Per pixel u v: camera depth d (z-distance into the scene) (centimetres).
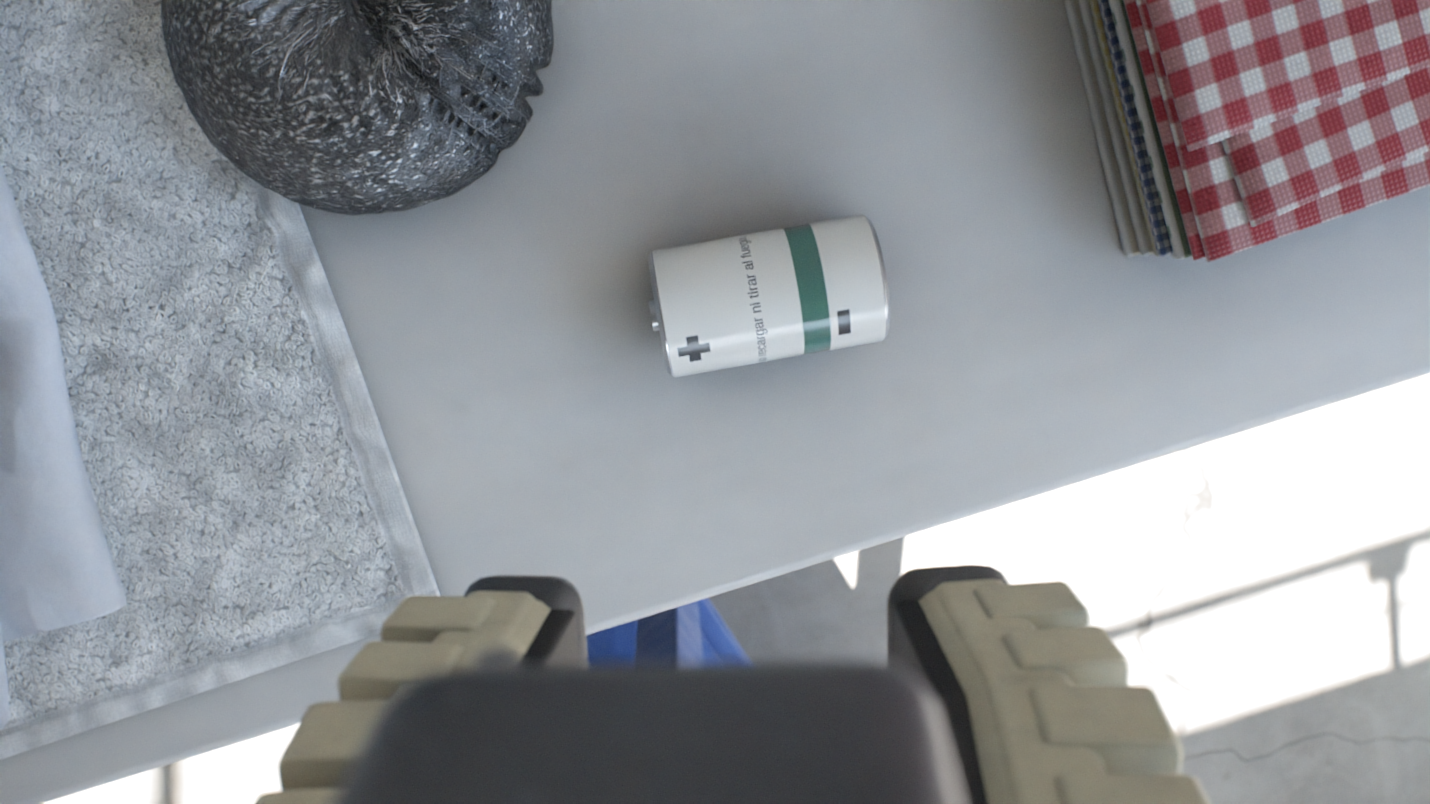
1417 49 31.5
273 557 35.0
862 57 34.4
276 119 30.4
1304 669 129.8
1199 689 129.5
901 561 125.7
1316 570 128.4
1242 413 36.5
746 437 35.7
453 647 12.7
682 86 34.3
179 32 30.3
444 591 35.8
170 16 30.4
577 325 35.0
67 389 33.6
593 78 34.1
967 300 35.5
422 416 35.1
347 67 30.5
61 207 33.4
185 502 34.6
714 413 35.6
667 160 34.5
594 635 102.2
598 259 34.8
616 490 35.7
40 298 33.1
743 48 34.2
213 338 34.1
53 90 32.9
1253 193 31.9
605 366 35.2
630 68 34.1
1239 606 128.5
